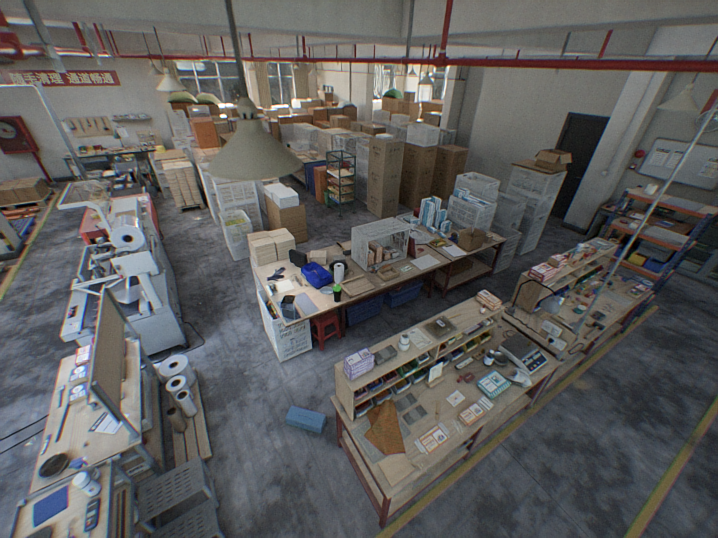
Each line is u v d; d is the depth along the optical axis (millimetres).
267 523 2354
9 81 7228
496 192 5169
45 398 3174
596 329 3097
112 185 6351
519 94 7167
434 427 2227
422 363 2465
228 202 5537
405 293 4360
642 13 1205
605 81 5762
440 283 4657
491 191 5069
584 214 6363
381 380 2269
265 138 906
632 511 2463
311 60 3017
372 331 4055
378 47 8962
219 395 3241
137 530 2170
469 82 8717
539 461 2761
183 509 2416
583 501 2513
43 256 5408
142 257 2951
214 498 2343
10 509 2395
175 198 6857
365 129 8771
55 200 7500
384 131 8668
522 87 7065
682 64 965
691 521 2416
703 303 4675
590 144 6260
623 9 1247
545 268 3126
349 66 12215
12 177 8049
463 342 2660
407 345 2291
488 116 7994
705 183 5033
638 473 2695
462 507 2463
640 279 3924
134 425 2230
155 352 3537
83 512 1760
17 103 7464
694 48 3919
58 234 6082
